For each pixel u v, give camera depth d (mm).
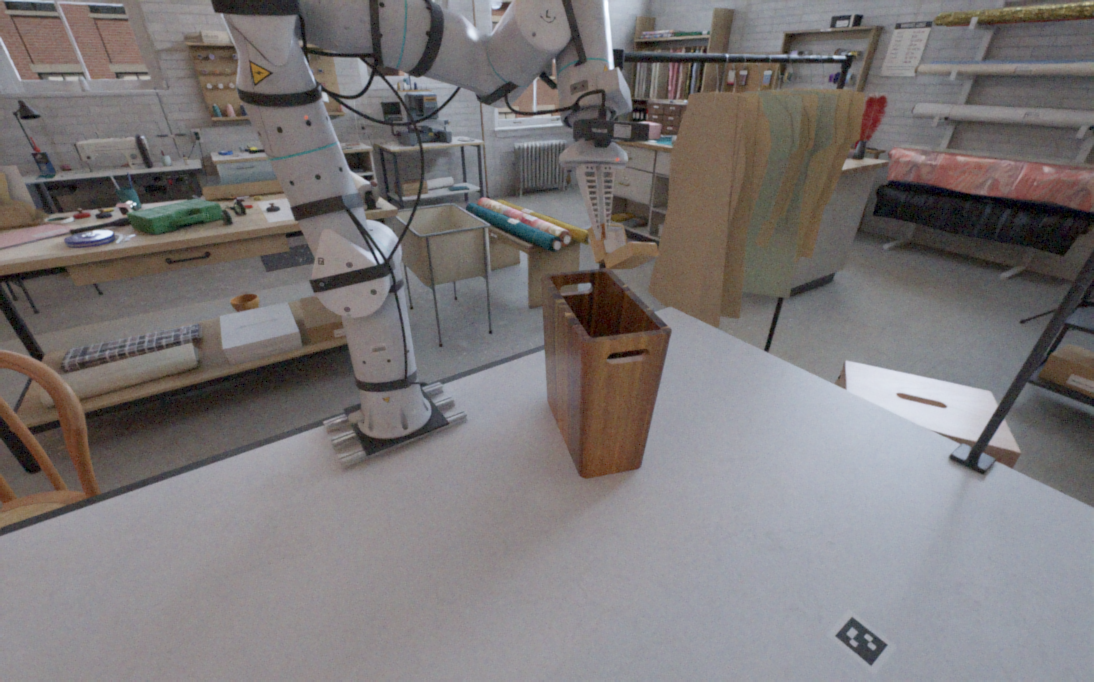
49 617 708
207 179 4686
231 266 4189
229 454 1011
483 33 815
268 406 2454
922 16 4196
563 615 709
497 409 1137
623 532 836
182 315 3360
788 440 1041
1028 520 856
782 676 638
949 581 755
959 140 4219
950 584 751
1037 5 3410
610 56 782
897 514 868
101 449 2180
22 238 1922
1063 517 862
